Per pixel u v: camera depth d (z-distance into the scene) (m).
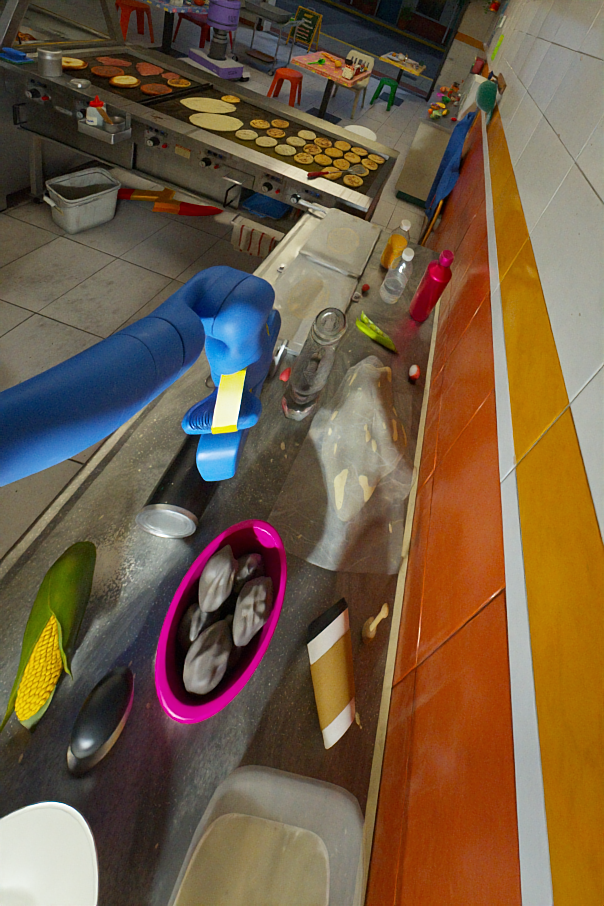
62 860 0.330
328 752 0.442
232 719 0.437
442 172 2.117
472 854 0.281
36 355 1.251
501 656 0.332
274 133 1.704
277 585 0.507
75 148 1.555
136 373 0.253
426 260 1.329
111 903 0.338
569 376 0.400
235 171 1.478
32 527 0.501
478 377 0.636
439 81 6.131
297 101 4.005
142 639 0.460
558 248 0.544
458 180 1.912
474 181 1.447
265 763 0.421
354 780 0.433
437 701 0.393
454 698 0.370
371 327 0.980
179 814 0.381
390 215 2.805
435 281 0.997
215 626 0.451
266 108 1.911
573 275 0.475
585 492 0.317
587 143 0.595
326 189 1.439
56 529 0.508
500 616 0.354
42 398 0.211
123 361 0.251
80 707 0.409
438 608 0.464
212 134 1.472
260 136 1.658
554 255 0.548
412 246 1.370
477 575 0.414
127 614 0.471
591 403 0.352
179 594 0.466
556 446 0.375
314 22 5.945
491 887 0.257
